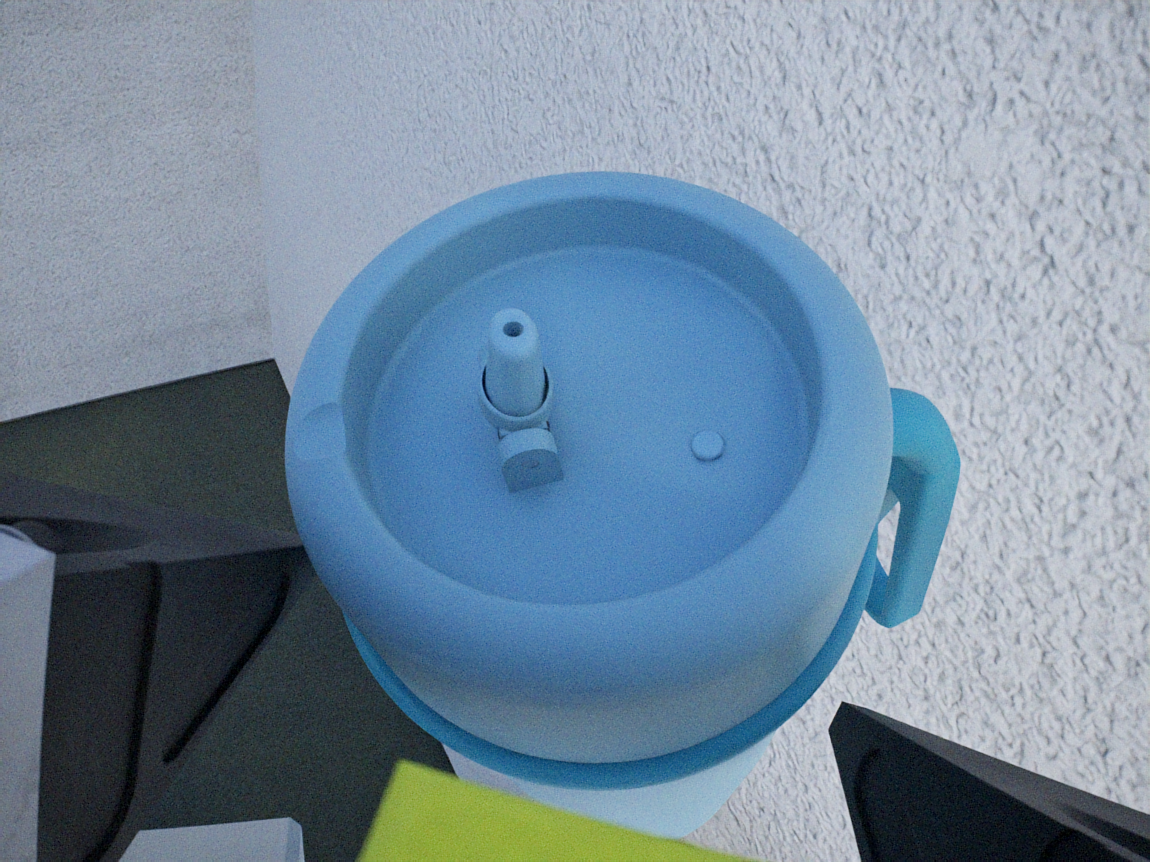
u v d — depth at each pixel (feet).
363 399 0.299
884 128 0.971
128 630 0.186
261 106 4.075
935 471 0.390
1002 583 0.986
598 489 0.282
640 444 0.290
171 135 4.062
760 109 1.144
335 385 0.278
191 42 3.758
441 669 0.235
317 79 3.053
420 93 2.202
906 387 1.049
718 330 0.312
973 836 0.233
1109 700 0.880
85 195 4.042
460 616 0.232
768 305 0.305
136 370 5.060
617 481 0.283
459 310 0.330
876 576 0.601
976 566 1.016
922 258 0.975
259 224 4.757
